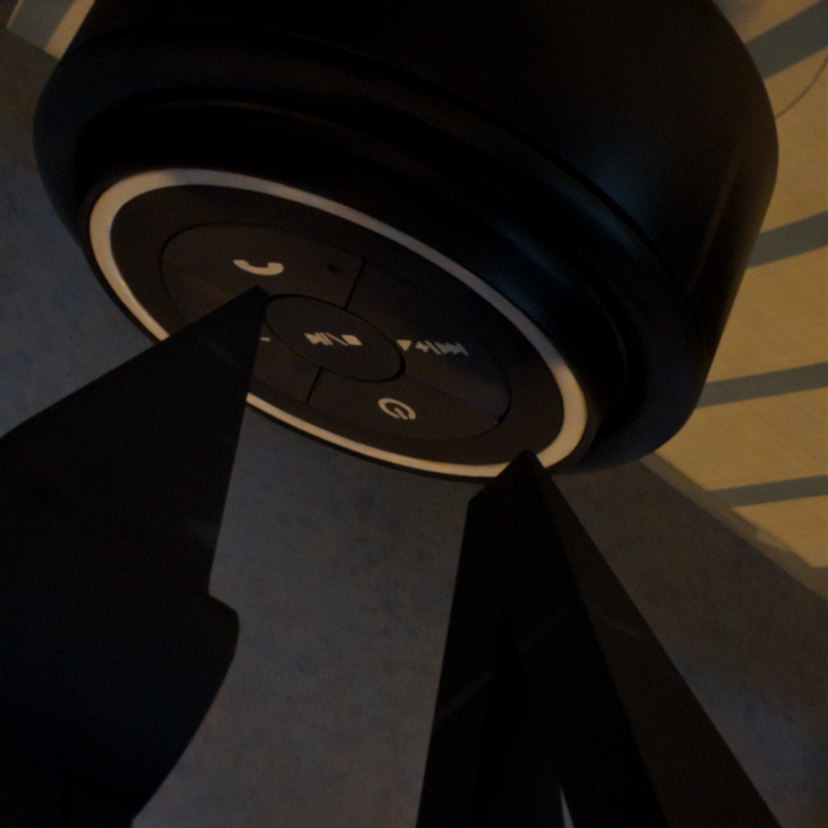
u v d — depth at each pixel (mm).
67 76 183
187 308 207
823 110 234
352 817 391
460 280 174
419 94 162
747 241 194
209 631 105
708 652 466
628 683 153
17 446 119
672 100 176
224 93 170
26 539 101
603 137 169
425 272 176
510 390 194
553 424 196
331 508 398
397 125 163
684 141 177
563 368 182
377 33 164
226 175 173
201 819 368
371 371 202
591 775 148
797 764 482
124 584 103
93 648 100
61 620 100
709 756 152
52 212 365
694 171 178
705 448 339
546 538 171
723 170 183
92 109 184
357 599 399
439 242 169
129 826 103
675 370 185
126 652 101
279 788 381
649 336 180
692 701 159
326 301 191
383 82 162
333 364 205
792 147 243
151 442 132
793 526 356
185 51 169
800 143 242
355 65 163
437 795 167
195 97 177
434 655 411
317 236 178
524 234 173
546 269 175
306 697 388
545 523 172
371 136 170
